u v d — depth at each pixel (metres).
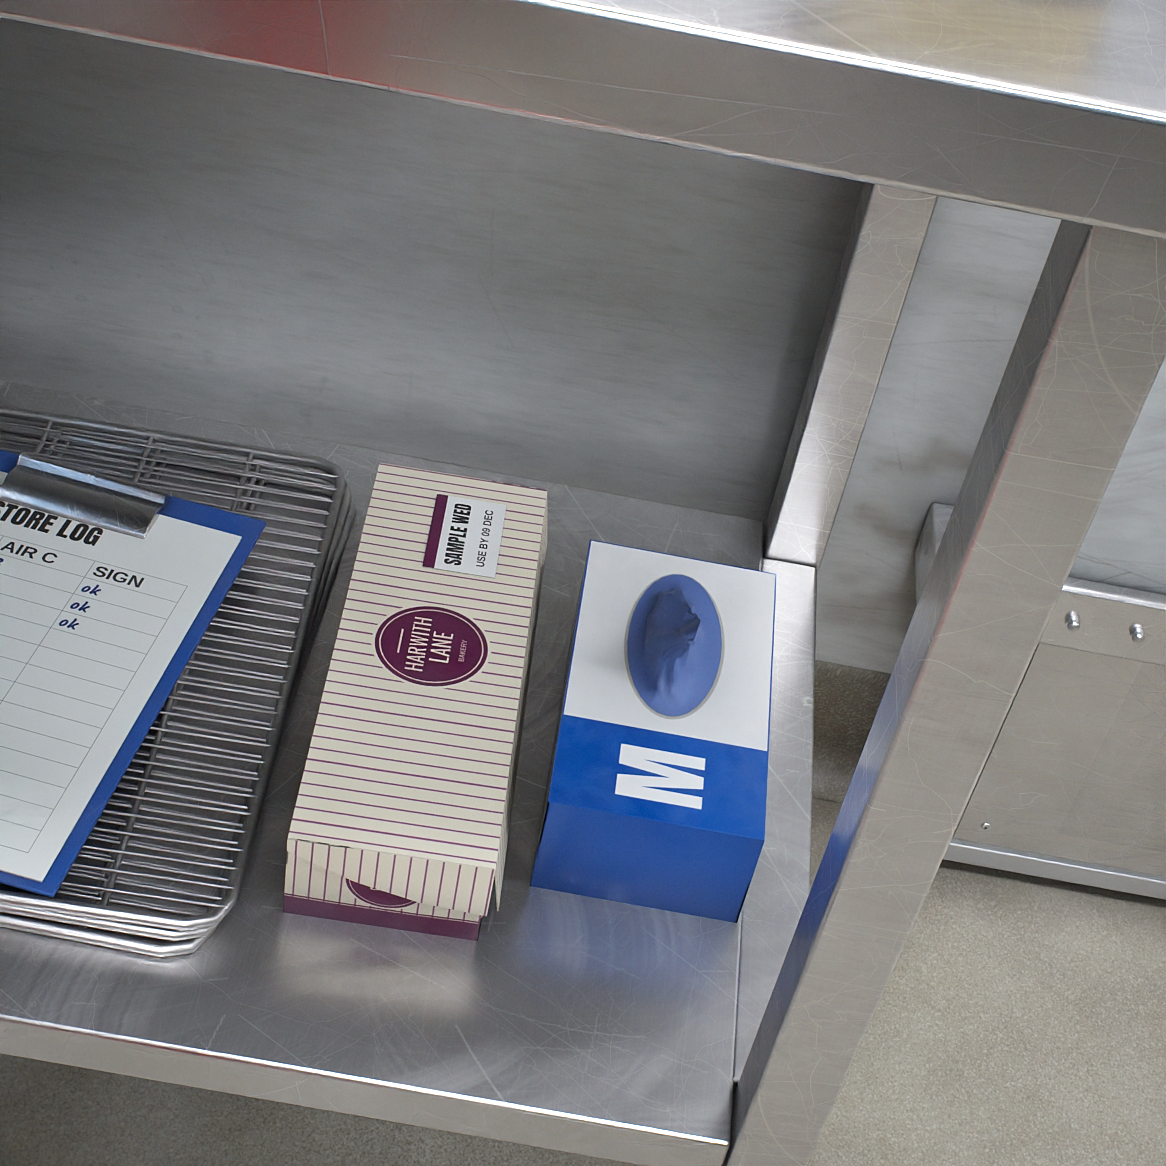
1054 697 1.355
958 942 1.447
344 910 1.028
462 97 0.547
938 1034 1.382
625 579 1.164
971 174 0.547
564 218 1.241
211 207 1.263
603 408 1.342
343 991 1.002
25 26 1.188
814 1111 0.938
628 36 0.529
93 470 1.251
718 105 0.540
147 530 1.193
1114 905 1.499
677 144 0.551
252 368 1.350
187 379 1.362
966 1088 1.351
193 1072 0.974
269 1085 0.975
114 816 1.063
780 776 1.165
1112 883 1.485
